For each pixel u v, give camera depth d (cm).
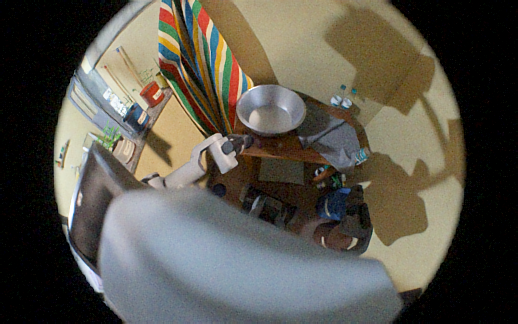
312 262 5.0
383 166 62.6
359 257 5.5
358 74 46.7
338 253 5.8
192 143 95.9
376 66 35.2
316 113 71.3
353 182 101.1
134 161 40.4
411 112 31.3
